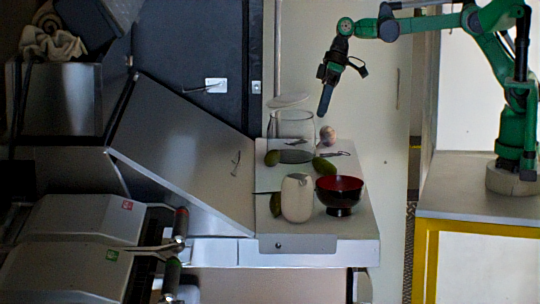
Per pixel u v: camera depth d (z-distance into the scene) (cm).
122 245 222.3
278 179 291.1
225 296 258.9
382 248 415.8
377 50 398.5
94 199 239.7
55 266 205.2
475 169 287.7
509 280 413.4
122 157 252.0
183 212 238.4
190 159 276.6
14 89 249.4
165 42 322.0
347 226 259.9
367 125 404.8
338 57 262.0
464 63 381.6
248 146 316.0
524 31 231.3
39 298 195.6
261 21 321.0
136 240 223.7
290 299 259.3
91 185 252.0
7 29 282.5
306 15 395.2
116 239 222.0
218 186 270.8
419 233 260.4
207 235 257.2
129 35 305.8
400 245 415.6
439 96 384.2
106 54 257.8
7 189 284.6
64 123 251.5
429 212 258.7
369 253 256.5
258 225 259.8
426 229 259.9
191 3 319.5
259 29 321.5
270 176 293.2
